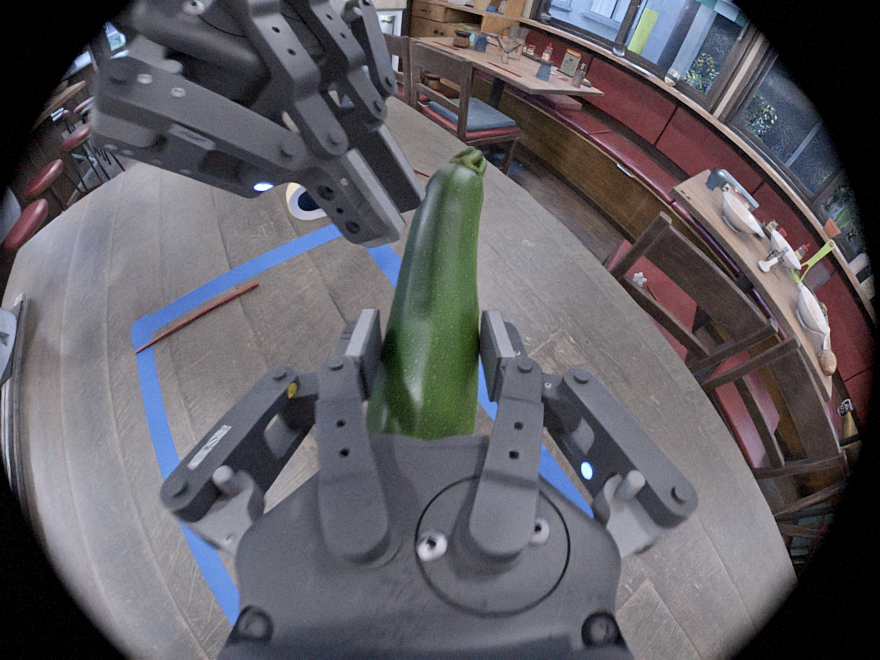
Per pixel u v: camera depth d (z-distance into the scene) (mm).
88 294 371
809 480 896
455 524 56
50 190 892
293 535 52
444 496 62
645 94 1325
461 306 137
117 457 270
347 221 107
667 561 285
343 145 86
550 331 438
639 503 61
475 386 134
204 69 54
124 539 222
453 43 1322
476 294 147
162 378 334
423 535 53
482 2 1505
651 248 589
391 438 77
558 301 467
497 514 50
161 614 189
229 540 53
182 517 52
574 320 453
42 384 276
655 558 288
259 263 439
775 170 923
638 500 62
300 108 71
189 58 50
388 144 105
